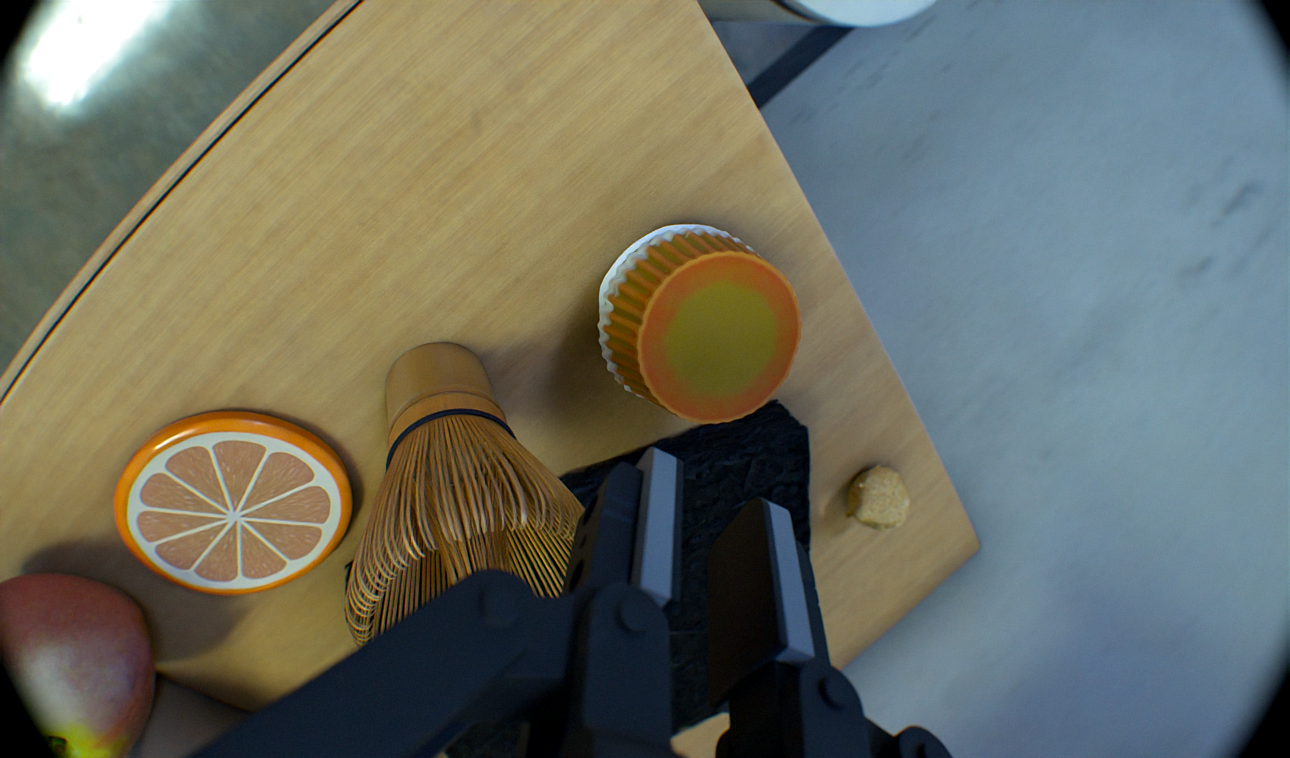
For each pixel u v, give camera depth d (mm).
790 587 107
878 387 311
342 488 212
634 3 181
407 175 180
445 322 206
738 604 114
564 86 185
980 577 441
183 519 194
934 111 802
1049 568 417
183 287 169
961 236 648
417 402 177
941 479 378
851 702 91
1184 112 569
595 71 187
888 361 304
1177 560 370
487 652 70
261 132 159
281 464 199
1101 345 490
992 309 573
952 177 709
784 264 250
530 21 173
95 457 179
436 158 181
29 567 184
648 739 71
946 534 416
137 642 179
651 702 75
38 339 157
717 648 113
